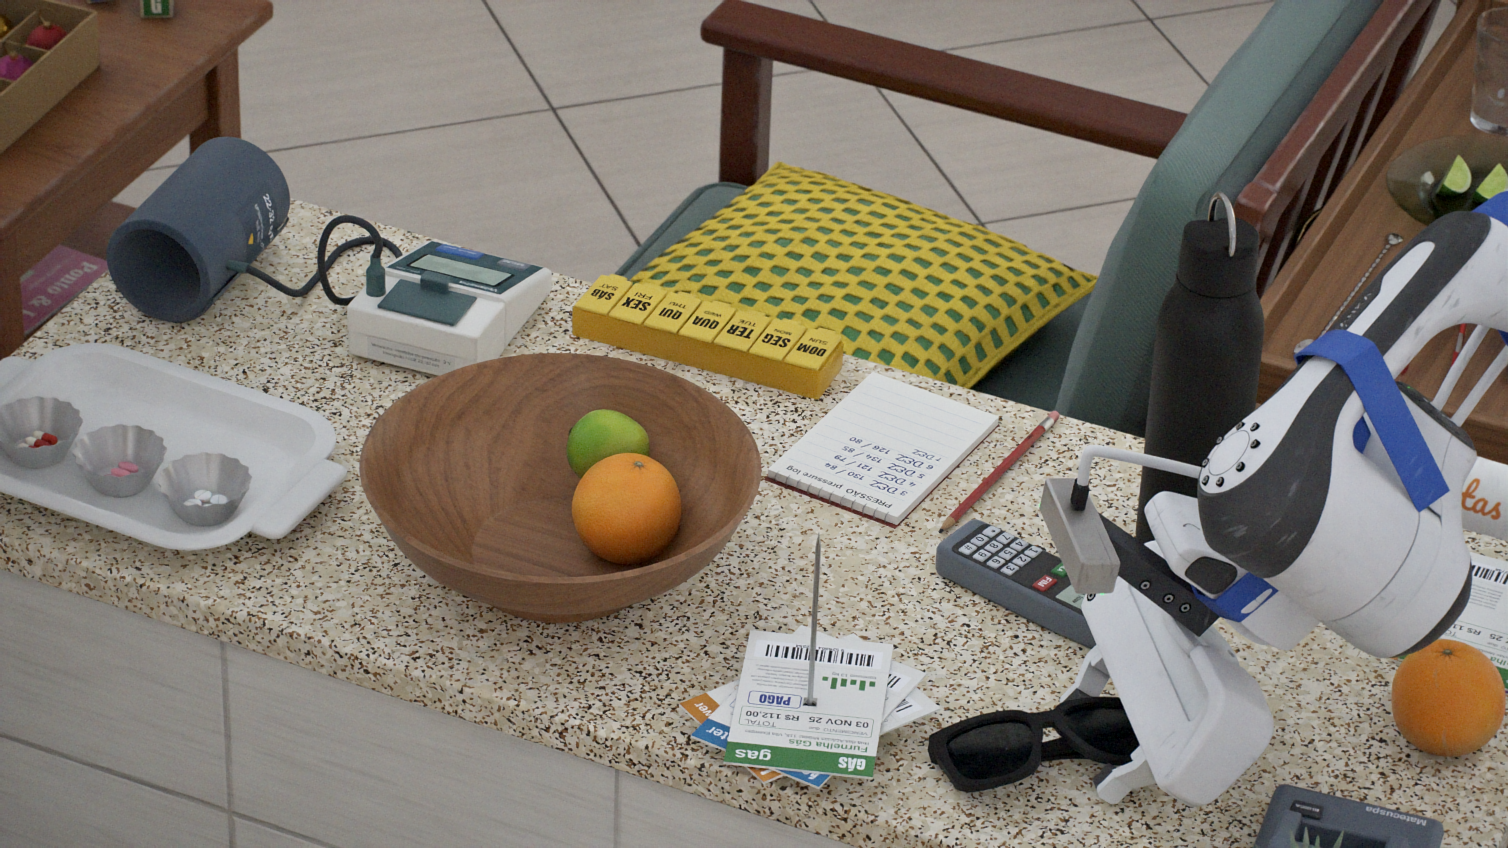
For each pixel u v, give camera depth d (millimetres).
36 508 2897
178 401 2996
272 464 2944
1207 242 2747
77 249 4759
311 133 5284
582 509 2811
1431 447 2557
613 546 2808
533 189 5190
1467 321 2522
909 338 3953
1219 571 2594
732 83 4388
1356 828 2627
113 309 3110
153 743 2925
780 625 2815
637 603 2830
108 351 3019
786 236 4064
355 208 5137
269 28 5506
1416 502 2513
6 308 4359
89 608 2884
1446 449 2563
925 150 5305
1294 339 3522
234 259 3091
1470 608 2847
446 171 5218
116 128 4417
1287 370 3429
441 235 5092
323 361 3062
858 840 2664
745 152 4425
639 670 2768
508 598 2722
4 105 4345
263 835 2924
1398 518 2498
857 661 2742
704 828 2736
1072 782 2687
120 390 3012
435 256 3120
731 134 4421
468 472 2886
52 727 2962
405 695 2774
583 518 2811
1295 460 2467
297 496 2879
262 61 5432
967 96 4248
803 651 2749
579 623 2809
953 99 4256
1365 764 2713
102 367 3017
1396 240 3653
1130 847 2635
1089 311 3665
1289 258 3569
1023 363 4118
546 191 5187
